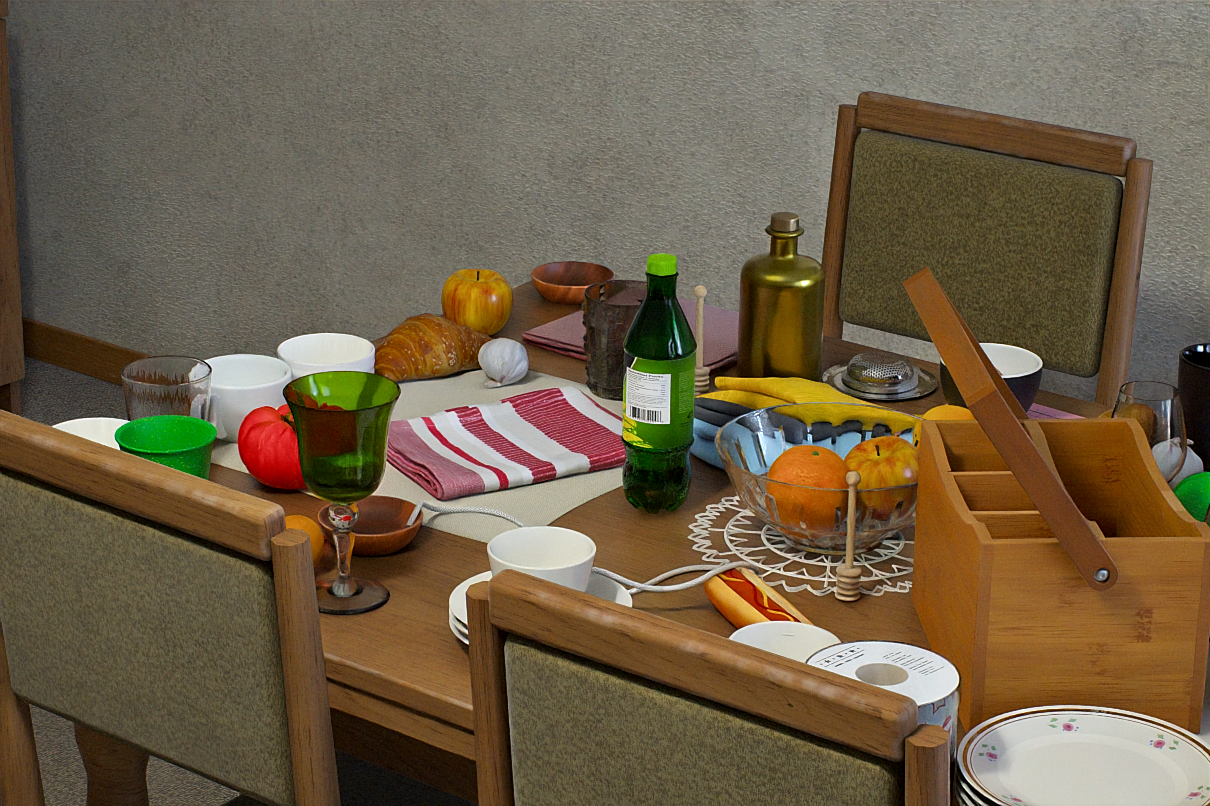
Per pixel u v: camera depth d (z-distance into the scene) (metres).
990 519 2.233
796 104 4.106
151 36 4.850
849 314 3.299
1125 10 3.759
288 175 4.744
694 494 2.649
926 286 2.320
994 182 3.166
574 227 4.409
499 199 4.485
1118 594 2.169
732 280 4.256
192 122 4.845
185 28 4.797
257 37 4.704
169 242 4.956
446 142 4.519
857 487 2.512
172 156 4.896
